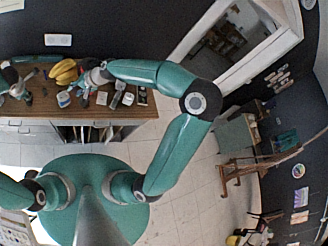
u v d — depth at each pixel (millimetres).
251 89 1798
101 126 754
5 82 177
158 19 619
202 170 1939
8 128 541
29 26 389
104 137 1386
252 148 3066
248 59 1361
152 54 879
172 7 553
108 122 801
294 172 1743
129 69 309
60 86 618
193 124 241
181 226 1366
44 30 464
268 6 866
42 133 750
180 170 298
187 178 1756
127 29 648
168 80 255
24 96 341
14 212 292
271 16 893
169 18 621
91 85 424
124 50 794
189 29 709
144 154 1637
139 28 658
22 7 265
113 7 498
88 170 482
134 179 446
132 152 1578
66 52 667
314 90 1385
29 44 487
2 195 101
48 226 279
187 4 537
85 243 51
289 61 1083
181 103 252
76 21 505
